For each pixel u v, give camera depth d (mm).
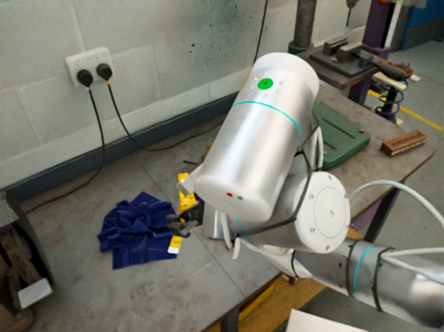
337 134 1170
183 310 763
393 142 1140
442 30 3992
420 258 505
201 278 821
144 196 1021
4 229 596
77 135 1031
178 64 1112
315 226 375
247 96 406
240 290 796
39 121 932
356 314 1566
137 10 929
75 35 864
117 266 847
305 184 379
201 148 1188
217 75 1241
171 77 1123
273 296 1447
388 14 1420
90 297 786
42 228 937
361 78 938
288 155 388
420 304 461
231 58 1237
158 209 966
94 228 937
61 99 938
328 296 1641
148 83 1083
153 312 759
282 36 1335
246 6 1148
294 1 1268
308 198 375
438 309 450
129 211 935
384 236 1893
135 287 805
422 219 1973
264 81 407
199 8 1044
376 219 1468
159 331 727
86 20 860
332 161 1073
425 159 1126
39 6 773
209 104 1273
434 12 3630
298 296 1444
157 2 951
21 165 969
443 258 1770
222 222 456
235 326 1012
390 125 1271
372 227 1509
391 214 2009
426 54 3664
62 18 821
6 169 945
